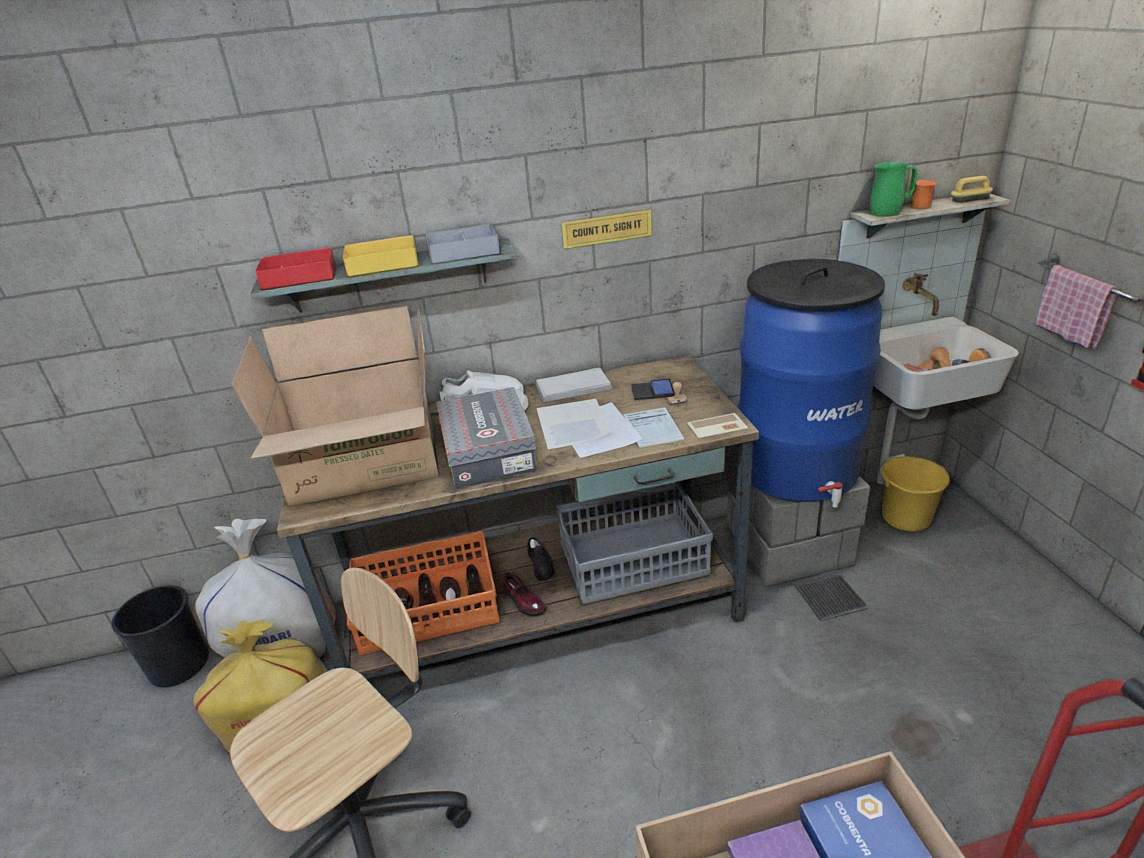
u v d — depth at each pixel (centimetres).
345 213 228.9
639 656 266.3
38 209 208.2
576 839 210.3
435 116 221.3
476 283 250.1
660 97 234.3
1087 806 205.8
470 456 213.6
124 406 241.9
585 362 275.3
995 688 241.9
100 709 264.9
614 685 256.1
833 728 234.3
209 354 240.3
